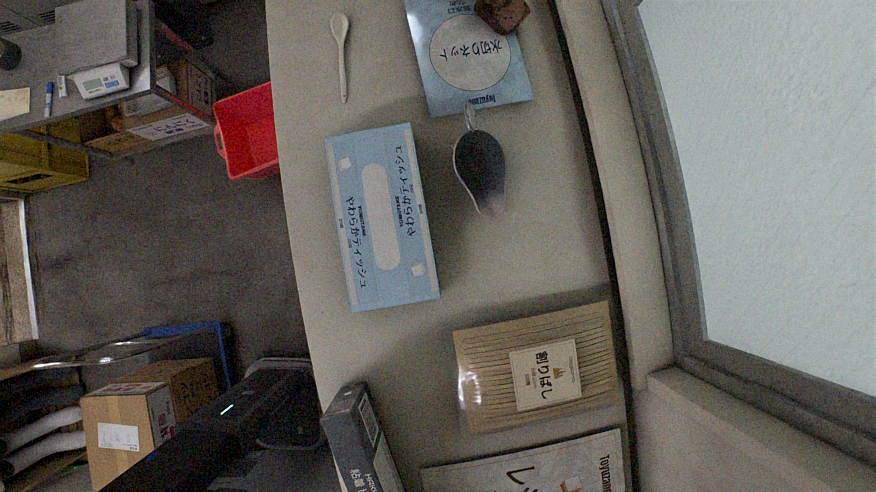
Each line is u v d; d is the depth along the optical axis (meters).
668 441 0.455
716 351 0.414
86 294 2.037
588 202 0.555
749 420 0.324
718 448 0.353
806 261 0.287
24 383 1.789
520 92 0.548
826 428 0.270
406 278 0.500
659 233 0.498
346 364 0.545
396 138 0.508
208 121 1.770
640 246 0.500
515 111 0.561
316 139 0.559
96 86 1.233
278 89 0.563
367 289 0.500
